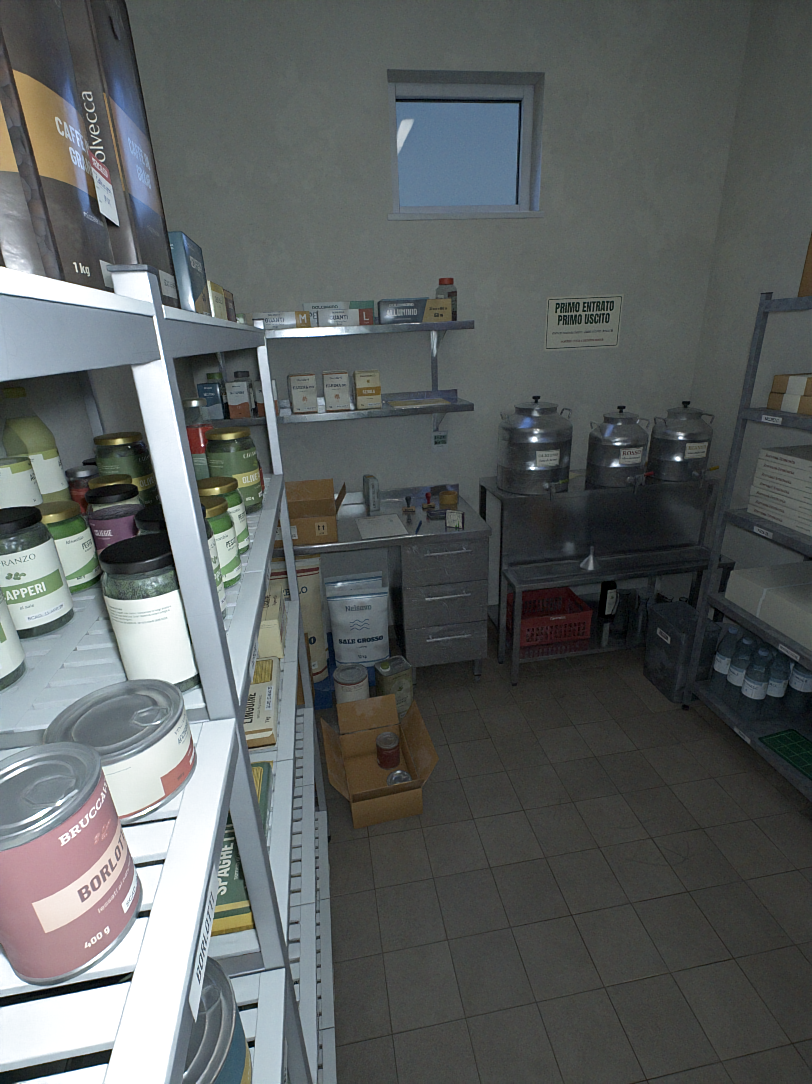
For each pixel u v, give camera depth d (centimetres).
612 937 158.3
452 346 265.1
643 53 232.7
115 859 30.9
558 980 148.5
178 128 216.6
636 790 207.9
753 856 180.2
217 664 47.9
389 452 279.7
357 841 192.3
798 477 184.7
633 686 267.7
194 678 53.8
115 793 38.3
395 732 230.4
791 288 227.5
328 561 296.9
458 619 256.5
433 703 262.2
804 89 213.1
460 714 253.7
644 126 243.1
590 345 275.5
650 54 233.2
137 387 38.6
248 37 209.7
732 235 255.6
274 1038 57.7
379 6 212.6
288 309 247.3
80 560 75.9
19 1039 27.3
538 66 228.3
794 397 182.4
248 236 234.2
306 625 246.6
